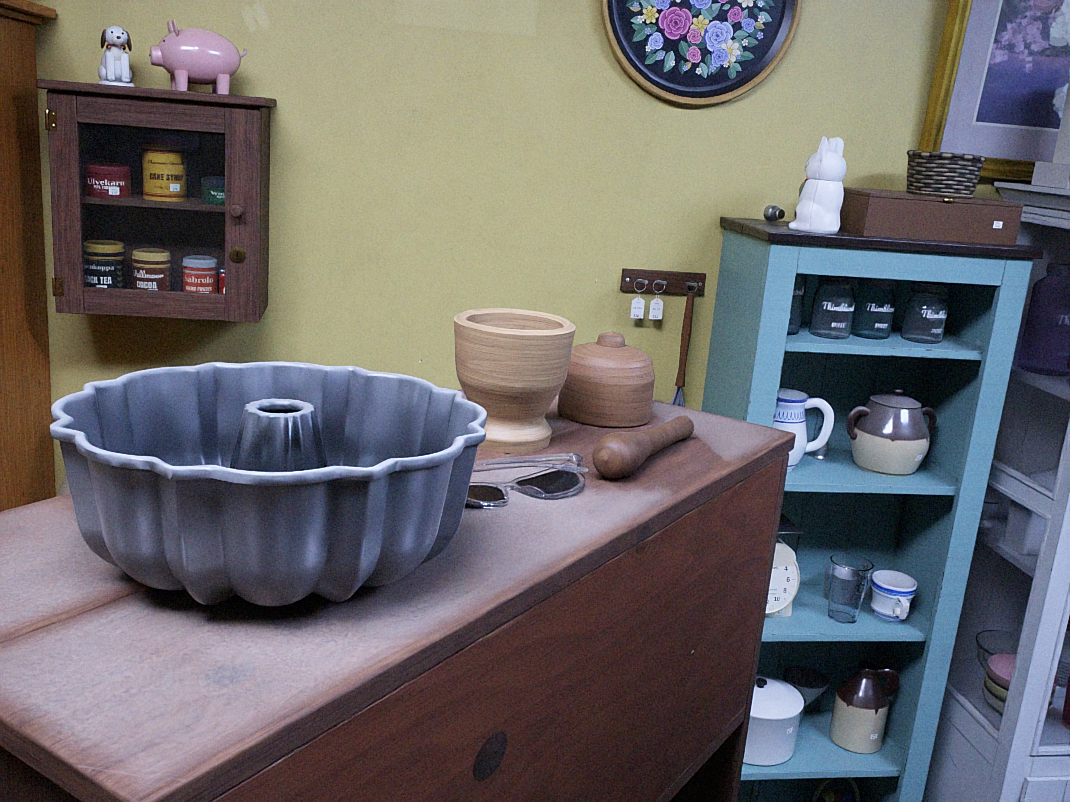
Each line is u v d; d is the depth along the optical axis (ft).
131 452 2.259
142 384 2.311
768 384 6.777
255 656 1.779
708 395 7.592
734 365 7.082
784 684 8.058
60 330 6.934
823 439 7.278
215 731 1.559
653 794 3.027
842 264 6.630
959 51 7.190
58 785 1.494
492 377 2.898
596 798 2.678
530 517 2.509
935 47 7.301
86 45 6.491
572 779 2.528
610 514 2.572
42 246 6.699
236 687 1.680
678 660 2.966
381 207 7.030
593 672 2.499
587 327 7.476
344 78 6.771
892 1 7.169
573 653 2.386
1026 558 7.491
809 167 6.588
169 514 1.769
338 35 6.695
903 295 7.707
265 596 1.834
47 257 6.797
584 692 2.480
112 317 6.962
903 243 6.610
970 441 7.119
